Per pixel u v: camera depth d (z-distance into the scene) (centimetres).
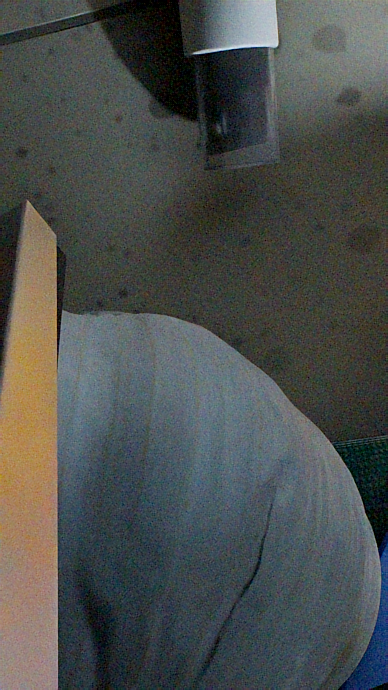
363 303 40.2
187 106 39.4
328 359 40.3
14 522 8.6
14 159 39.2
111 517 11.6
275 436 12.1
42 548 8.7
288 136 39.7
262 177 39.7
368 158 39.9
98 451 11.8
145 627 11.4
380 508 40.0
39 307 10.5
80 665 11.6
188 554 11.4
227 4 36.7
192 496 11.5
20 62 39.0
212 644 11.5
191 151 39.5
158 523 11.5
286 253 39.9
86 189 39.4
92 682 11.6
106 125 39.3
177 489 11.5
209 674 11.5
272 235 39.9
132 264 39.6
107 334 12.9
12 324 10.0
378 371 40.4
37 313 10.4
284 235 39.9
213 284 39.9
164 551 11.4
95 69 39.2
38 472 9.2
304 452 12.2
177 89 39.4
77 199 39.4
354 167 39.9
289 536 11.7
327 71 39.7
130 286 39.7
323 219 40.0
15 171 39.2
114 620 11.5
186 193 39.6
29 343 10.0
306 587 12.0
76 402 12.0
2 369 9.5
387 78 39.8
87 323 13.1
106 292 39.6
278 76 39.6
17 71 39.0
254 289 40.0
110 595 11.5
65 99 39.2
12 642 7.8
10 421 9.2
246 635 11.6
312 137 39.8
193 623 11.5
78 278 39.5
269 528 11.6
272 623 11.7
